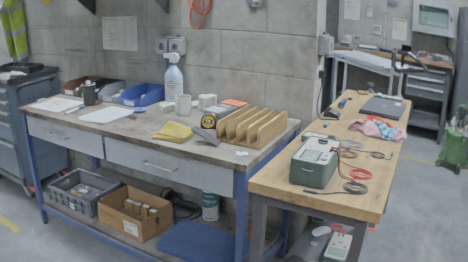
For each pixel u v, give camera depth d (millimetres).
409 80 3681
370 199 1138
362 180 1259
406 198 2686
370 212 1076
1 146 2634
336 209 1134
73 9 2448
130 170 2616
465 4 3467
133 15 2192
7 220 2409
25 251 2108
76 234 2316
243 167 1392
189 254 1847
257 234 1361
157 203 2184
